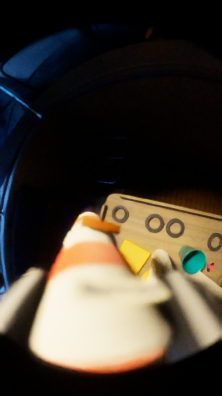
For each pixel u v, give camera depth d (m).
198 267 0.197
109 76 0.330
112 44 0.125
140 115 0.597
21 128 0.584
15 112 0.448
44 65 0.188
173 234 0.313
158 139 0.798
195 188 0.867
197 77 0.175
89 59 0.210
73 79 0.338
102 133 0.931
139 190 1.107
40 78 0.274
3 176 0.677
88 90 0.443
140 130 0.761
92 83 0.387
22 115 0.515
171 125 0.586
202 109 0.338
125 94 0.447
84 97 0.507
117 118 0.686
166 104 0.431
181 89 0.289
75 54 0.168
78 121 0.789
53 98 0.484
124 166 1.241
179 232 0.306
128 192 1.157
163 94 0.369
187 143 0.690
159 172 1.054
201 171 0.860
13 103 0.377
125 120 0.690
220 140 0.460
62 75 0.295
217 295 0.095
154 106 0.480
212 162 0.737
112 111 0.620
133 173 1.177
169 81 0.273
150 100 0.444
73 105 0.588
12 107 0.397
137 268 0.330
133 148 1.073
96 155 0.963
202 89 0.222
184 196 0.905
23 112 0.503
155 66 0.214
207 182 0.817
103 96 0.489
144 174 1.118
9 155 0.625
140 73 0.279
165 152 0.949
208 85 0.180
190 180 0.902
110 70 0.281
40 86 0.341
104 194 1.272
